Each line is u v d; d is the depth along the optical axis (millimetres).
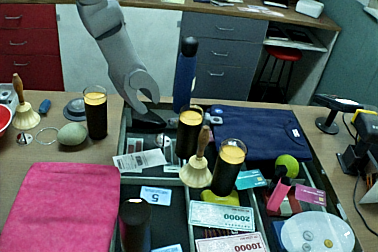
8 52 1922
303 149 861
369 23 1714
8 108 770
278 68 2681
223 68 2143
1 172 684
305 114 1032
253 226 661
